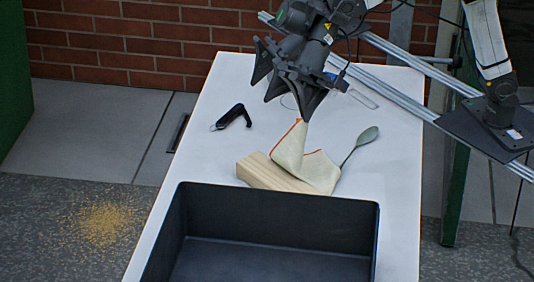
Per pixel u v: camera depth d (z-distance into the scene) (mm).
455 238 2691
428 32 3129
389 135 1930
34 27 3381
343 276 1566
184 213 1611
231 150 1881
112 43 3366
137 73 3428
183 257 1603
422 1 3064
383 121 1975
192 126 1954
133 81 3453
